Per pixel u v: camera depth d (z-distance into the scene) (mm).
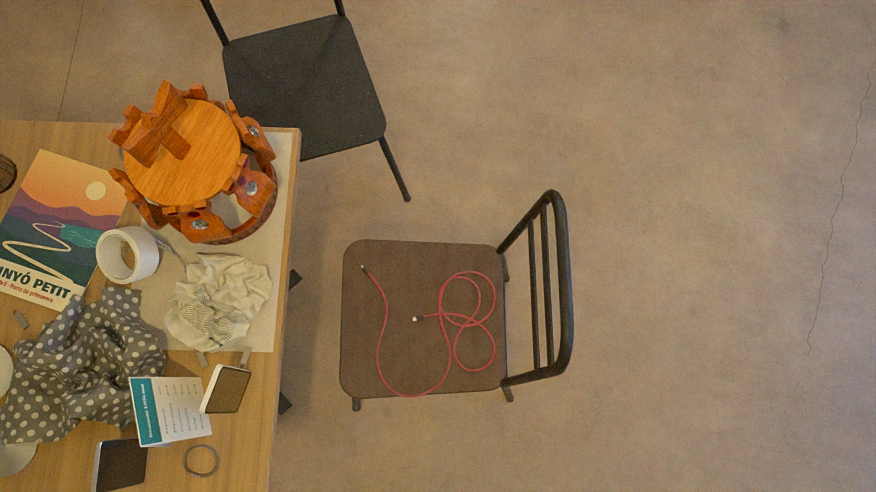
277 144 1260
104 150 1255
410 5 2187
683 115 2093
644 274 1960
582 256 1972
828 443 1840
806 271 1966
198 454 1115
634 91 2113
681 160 2054
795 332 1919
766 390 1876
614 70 2132
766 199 2023
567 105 2099
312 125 1586
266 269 1174
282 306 1181
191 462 1112
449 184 2027
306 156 1566
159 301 1181
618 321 1923
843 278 1961
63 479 1104
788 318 1929
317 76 1620
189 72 2118
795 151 2064
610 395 1869
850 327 1924
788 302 1941
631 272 1961
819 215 2011
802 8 2196
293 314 1921
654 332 1916
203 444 1120
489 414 1853
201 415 1109
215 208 1226
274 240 1211
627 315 1928
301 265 1958
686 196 2023
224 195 1233
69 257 1196
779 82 2125
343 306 1474
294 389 1866
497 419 1850
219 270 1193
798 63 2143
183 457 1111
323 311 1924
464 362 1445
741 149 2065
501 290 1486
